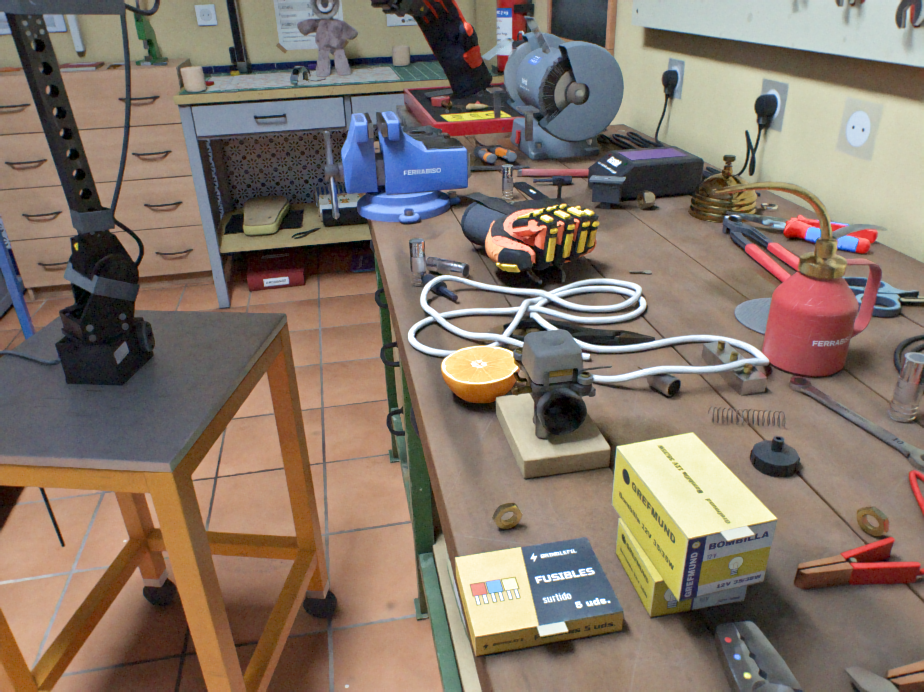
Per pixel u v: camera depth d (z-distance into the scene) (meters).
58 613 1.611
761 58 1.236
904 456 0.562
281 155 3.492
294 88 2.735
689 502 0.406
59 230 3.091
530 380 0.553
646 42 1.659
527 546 0.464
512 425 0.585
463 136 1.715
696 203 1.101
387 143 1.116
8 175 2.957
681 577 0.395
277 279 3.242
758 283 0.871
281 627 1.295
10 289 2.062
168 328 1.220
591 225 0.890
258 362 1.148
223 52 3.252
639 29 1.687
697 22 1.350
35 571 1.729
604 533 0.497
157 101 2.932
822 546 0.479
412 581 1.660
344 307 3.049
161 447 0.908
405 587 1.644
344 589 1.645
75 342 1.029
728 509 0.400
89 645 1.530
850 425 0.601
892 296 0.801
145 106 2.933
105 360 1.034
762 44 1.229
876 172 1.005
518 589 0.432
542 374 0.541
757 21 1.167
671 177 1.190
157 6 0.984
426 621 1.556
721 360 0.675
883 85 0.975
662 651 0.410
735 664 0.384
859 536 0.488
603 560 0.474
